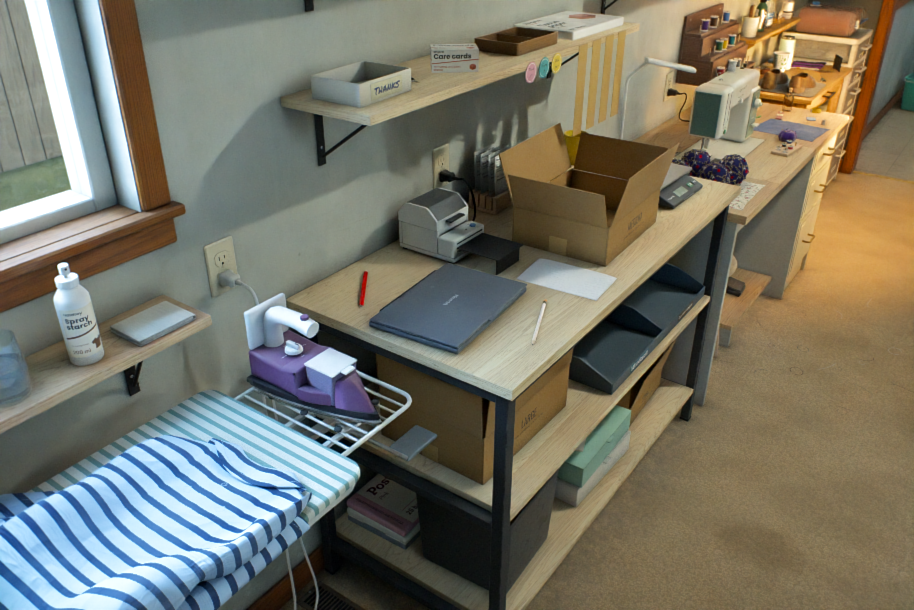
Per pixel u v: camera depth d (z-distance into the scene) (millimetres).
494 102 2232
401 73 1578
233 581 1013
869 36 4450
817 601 2085
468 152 2197
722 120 2797
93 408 1431
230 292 1622
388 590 2118
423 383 1727
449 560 1973
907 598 2093
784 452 2615
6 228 1275
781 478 2504
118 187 1406
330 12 1627
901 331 3294
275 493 1167
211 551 994
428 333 1582
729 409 2822
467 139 2174
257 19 1482
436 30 1927
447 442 1765
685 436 2689
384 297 1762
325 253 1828
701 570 2177
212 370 1643
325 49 1645
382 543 2079
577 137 2486
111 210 1397
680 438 2680
